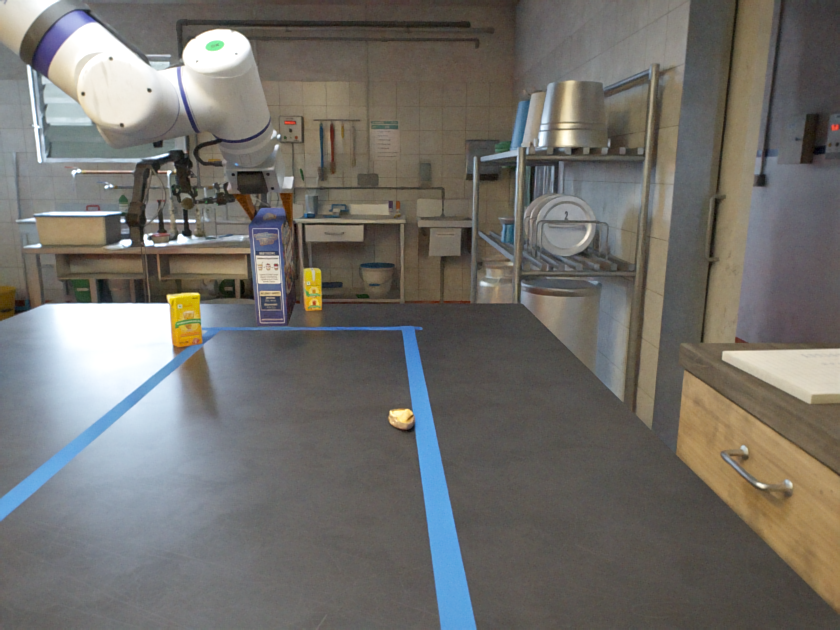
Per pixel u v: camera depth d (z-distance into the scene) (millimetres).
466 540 633
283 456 819
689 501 710
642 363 2580
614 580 572
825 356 1023
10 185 5682
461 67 5527
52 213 3490
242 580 570
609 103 2990
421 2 5314
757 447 921
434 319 1595
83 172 5614
